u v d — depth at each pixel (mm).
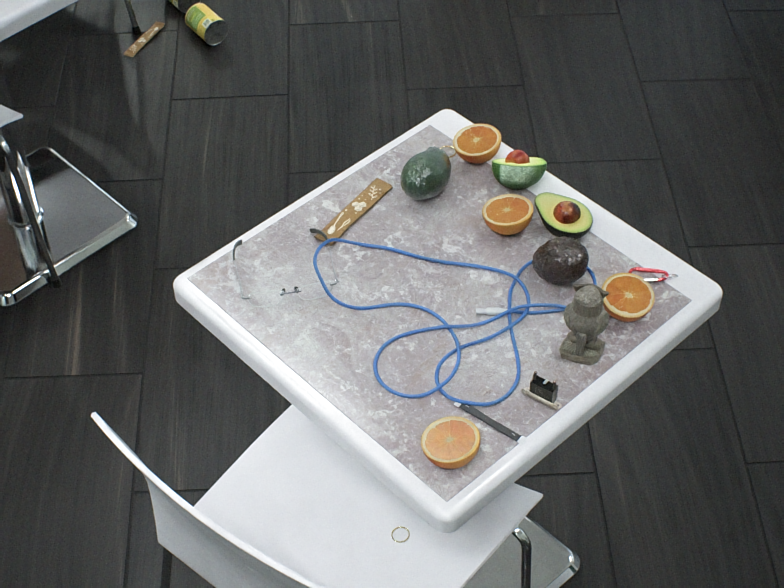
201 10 3586
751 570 2465
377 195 2053
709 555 2491
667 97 3414
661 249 1974
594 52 3547
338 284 1936
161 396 2782
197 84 3488
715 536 2519
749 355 2823
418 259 1966
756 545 2502
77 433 2719
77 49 3608
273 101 3432
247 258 1975
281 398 2772
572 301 1775
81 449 2692
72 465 2665
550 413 1768
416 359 1837
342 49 3576
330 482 2081
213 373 2821
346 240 1970
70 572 2495
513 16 3666
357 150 3295
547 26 3630
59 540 2544
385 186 2071
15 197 3025
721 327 2878
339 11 3695
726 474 2616
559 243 1875
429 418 1767
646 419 2714
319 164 3263
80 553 2523
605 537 2526
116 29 3665
